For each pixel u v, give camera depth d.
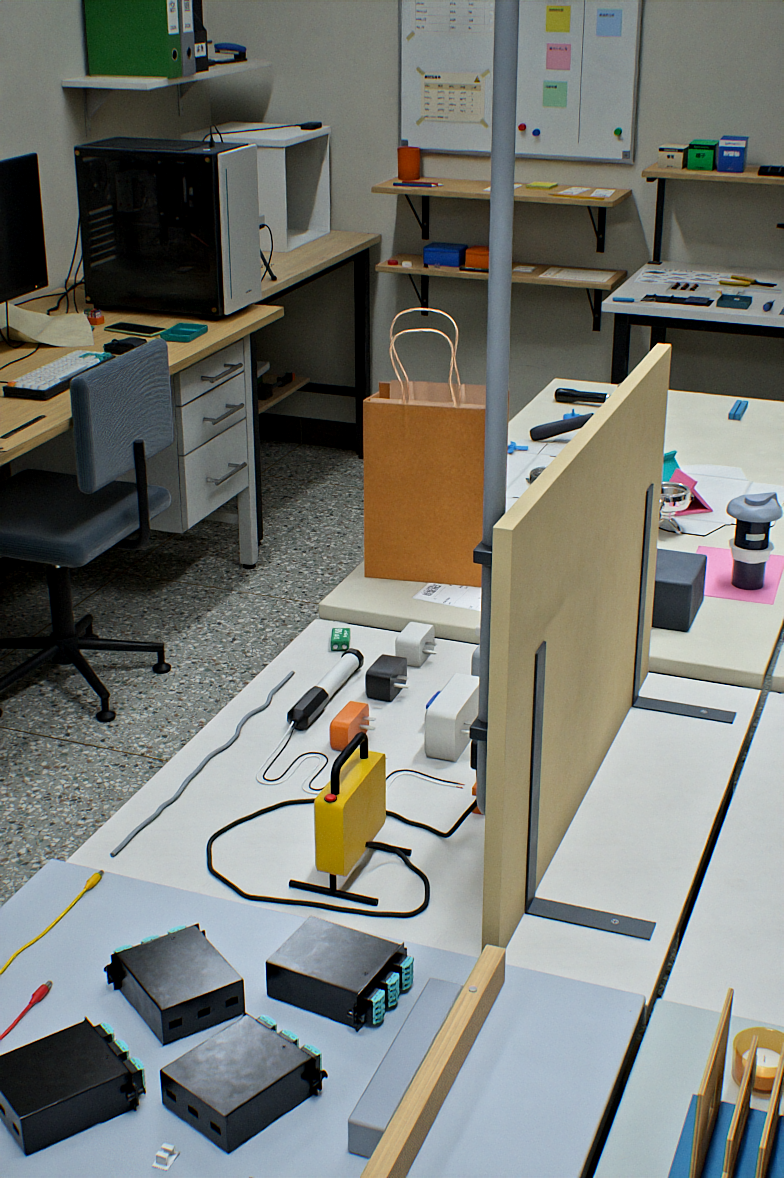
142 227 4.190
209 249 3.955
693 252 4.725
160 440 3.555
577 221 4.817
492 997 1.429
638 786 1.840
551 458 2.882
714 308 4.178
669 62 4.541
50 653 3.685
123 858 1.699
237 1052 1.316
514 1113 1.307
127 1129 1.289
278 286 4.372
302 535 4.660
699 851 1.711
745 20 4.423
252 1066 1.300
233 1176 1.240
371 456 2.288
